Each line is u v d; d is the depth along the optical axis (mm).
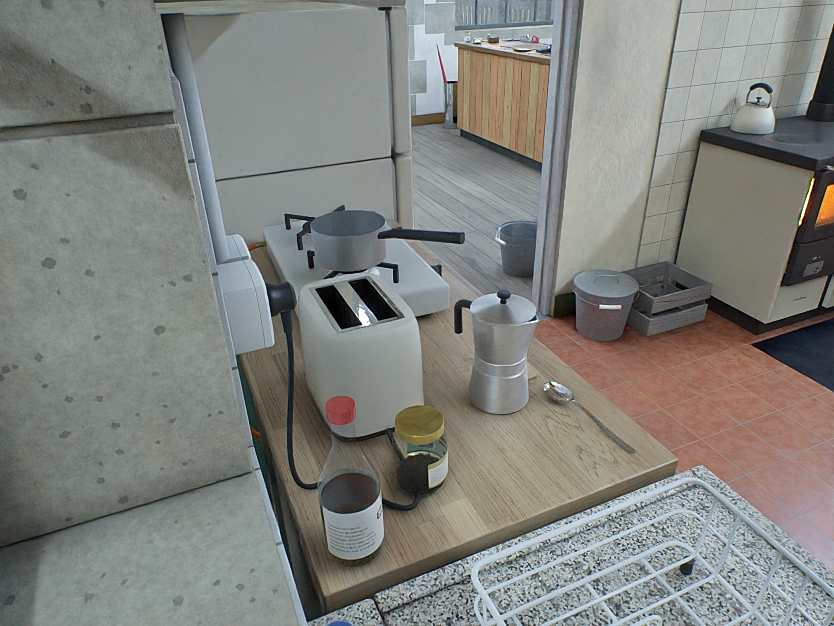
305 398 1017
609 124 2659
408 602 687
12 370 448
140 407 502
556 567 727
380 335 850
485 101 5802
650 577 686
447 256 3727
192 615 453
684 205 3054
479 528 771
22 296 428
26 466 485
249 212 1577
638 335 2872
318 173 1606
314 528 777
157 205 437
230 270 654
